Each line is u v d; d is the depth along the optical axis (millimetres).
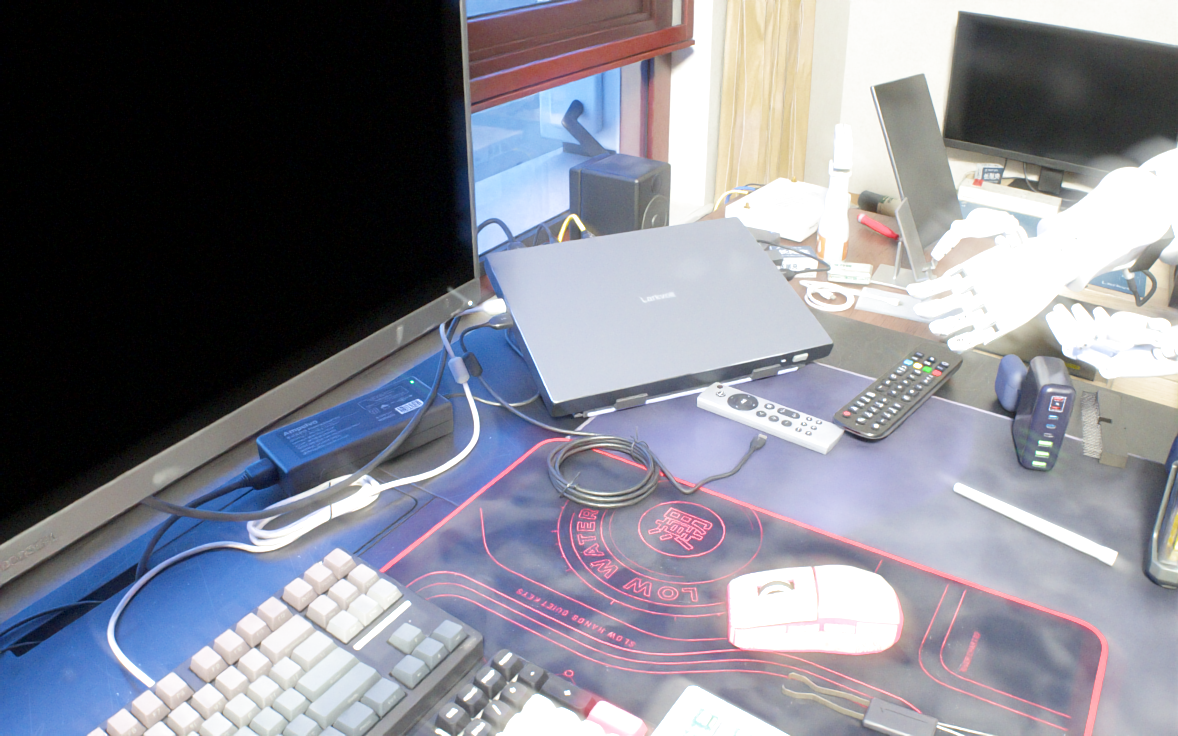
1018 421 799
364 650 568
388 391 854
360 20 496
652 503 745
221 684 522
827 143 2312
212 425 486
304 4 460
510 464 808
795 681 573
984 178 2071
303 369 535
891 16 2162
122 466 442
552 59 1239
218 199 451
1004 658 577
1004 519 716
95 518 433
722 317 937
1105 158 1863
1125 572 649
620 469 787
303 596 590
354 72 504
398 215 569
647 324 919
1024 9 1967
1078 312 781
